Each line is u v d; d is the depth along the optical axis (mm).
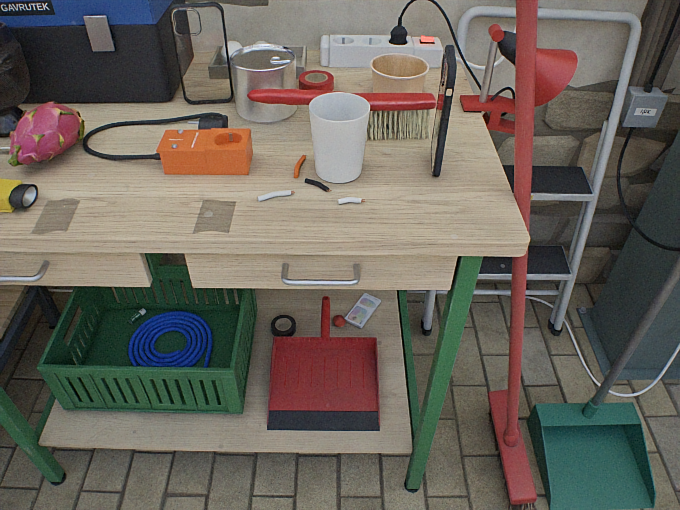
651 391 1425
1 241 659
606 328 1505
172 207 703
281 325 1359
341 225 680
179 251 671
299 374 1247
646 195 1452
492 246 665
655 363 1450
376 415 1170
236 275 742
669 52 1165
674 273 944
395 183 748
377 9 1128
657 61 1153
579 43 1175
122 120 869
